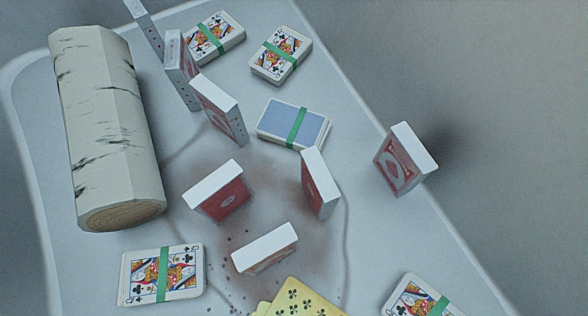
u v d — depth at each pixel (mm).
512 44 266
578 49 238
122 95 364
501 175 306
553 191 273
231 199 345
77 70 362
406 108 381
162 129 429
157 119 435
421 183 393
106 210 309
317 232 373
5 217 360
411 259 361
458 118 327
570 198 266
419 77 352
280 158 411
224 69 466
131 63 412
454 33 304
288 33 470
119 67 383
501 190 310
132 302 331
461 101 318
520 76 267
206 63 471
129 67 402
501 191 311
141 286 337
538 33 251
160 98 448
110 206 305
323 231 374
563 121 254
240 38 479
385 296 346
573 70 242
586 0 233
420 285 334
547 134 264
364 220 378
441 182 370
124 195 308
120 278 340
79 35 382
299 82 457
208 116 409
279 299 342
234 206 369
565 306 301
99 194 305
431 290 332
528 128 274
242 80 459
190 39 467
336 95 447
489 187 320
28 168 407
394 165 354
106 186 308
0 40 457
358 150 414
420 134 375
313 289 350
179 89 390
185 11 511
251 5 515
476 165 325
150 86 456
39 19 457
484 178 322
